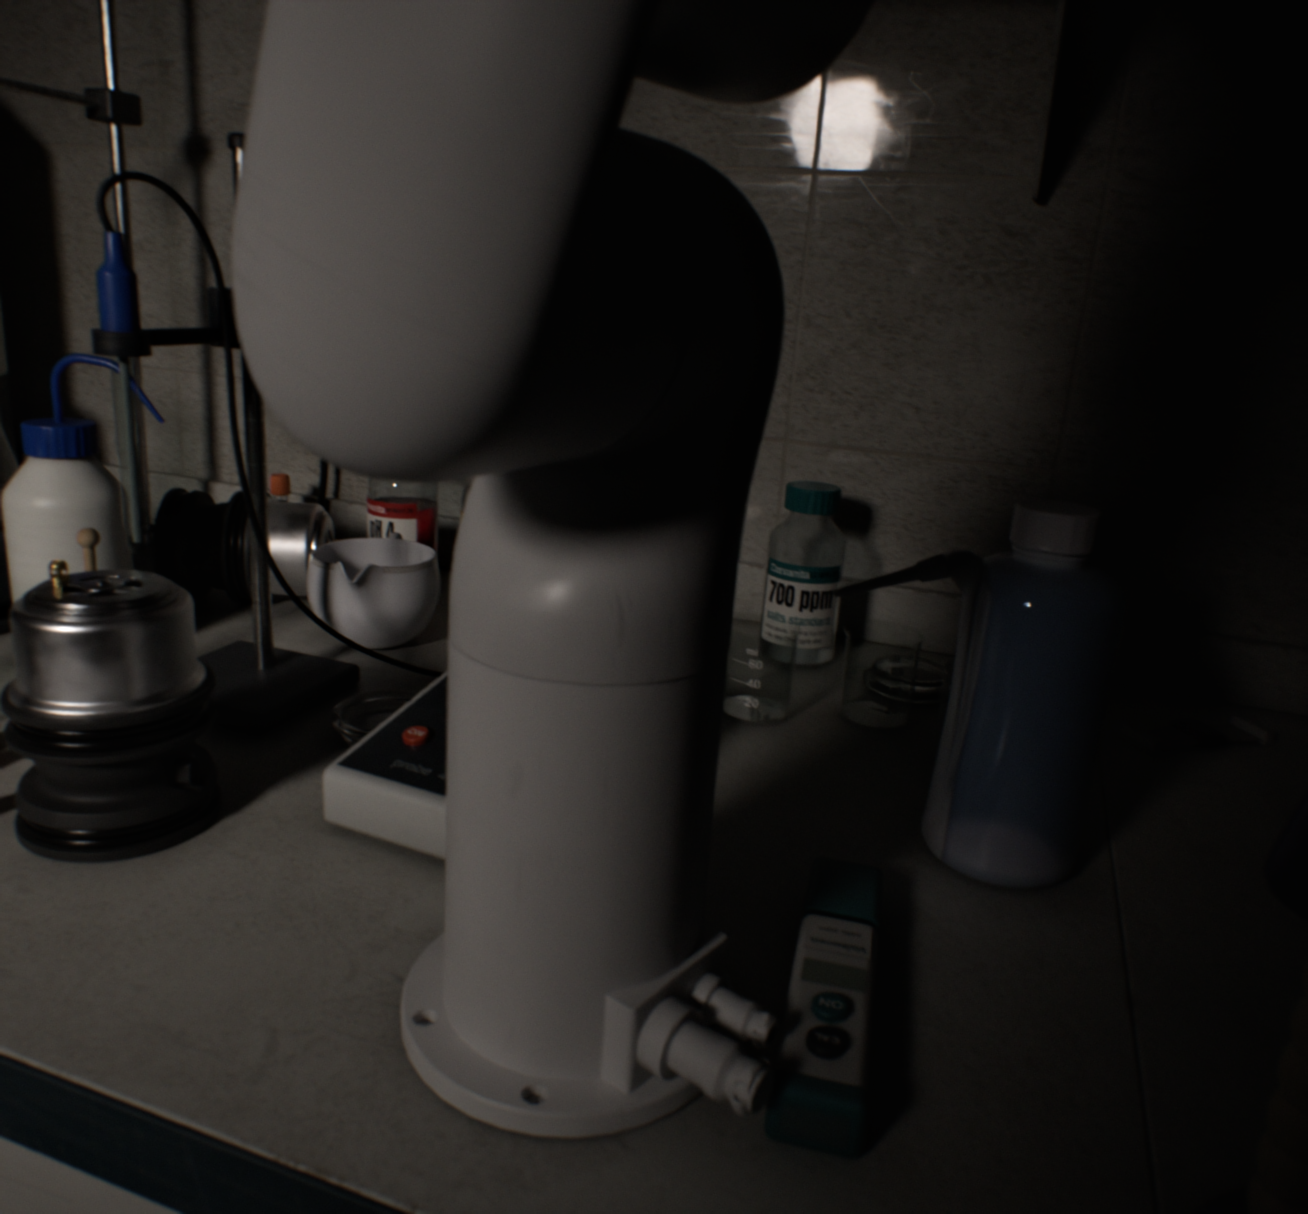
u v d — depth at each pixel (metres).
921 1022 0.407
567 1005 0.342
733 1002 0.360
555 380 0.234
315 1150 0.329
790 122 0.783
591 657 0.307
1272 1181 0.294
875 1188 0.330
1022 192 0.743
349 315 0.221
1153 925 0.483
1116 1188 0.336
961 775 0.500
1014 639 0.469
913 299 0.785
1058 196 0.735
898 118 0.758
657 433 0.304
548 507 0.319
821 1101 0.336
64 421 0.667
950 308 0.778
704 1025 0.347
